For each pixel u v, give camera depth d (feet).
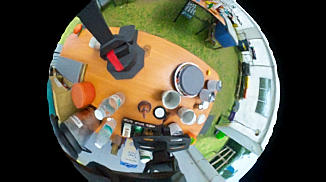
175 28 3.312
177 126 1.215
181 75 1.069
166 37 3.323
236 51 5.270
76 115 0.465
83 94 0.618
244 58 5.476
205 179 0.579
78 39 0.491
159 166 0.266
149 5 2.474
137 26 2.814
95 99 0.975
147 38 1.037
